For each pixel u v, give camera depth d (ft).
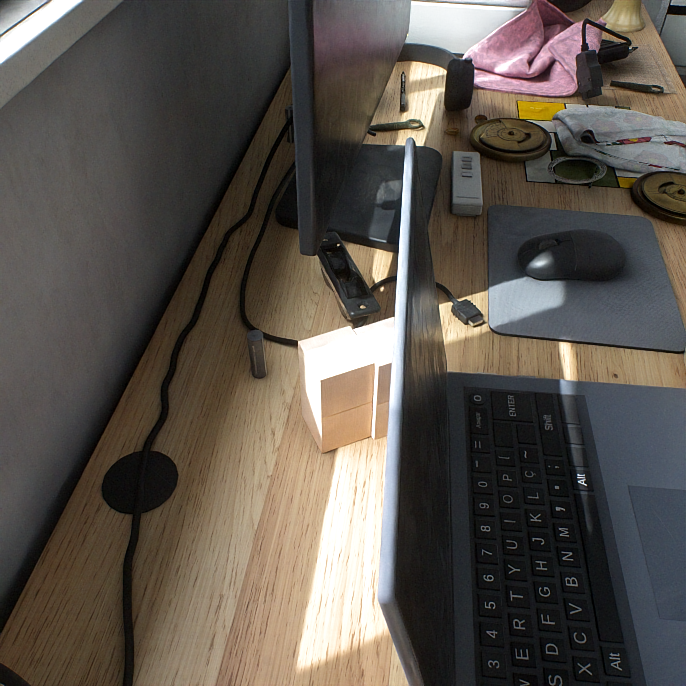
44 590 1.555
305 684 1.409
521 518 1.629
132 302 2.101
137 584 1.566
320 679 1.417
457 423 1.839
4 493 1.526
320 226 1.895
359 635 1.482
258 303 2.278
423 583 0.984
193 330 2.183
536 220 2.610
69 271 1.705
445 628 1.254
